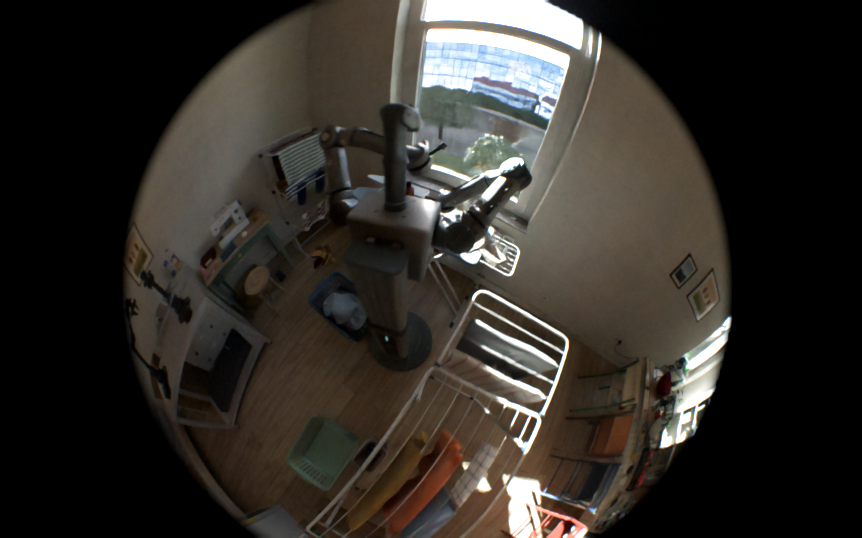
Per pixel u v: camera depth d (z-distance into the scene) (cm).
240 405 95.1
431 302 181.5
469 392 139.5
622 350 133.2
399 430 118.2
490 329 71.5
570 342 168.8
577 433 111.3
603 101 31.3
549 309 168.3
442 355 67.4
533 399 62.9
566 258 121.1
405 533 30.3
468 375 78.4
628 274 89.5
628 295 98.2
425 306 178.7
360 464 54.5
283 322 151.8
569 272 127.2
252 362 112.7
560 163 81.9
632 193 56.5
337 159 50.4
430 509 41.8
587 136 55.2
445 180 145.9
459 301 174.5
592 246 100.2
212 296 90.3
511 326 175.1
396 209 51.4
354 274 51.8
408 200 55.5
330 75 80.7
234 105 41.8
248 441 76.6
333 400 123.8
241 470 48.6
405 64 72.5
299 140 98.6
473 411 130.7
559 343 167.7
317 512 43.9
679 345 60.3
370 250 50.2
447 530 59.4
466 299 183.4
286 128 113.8
